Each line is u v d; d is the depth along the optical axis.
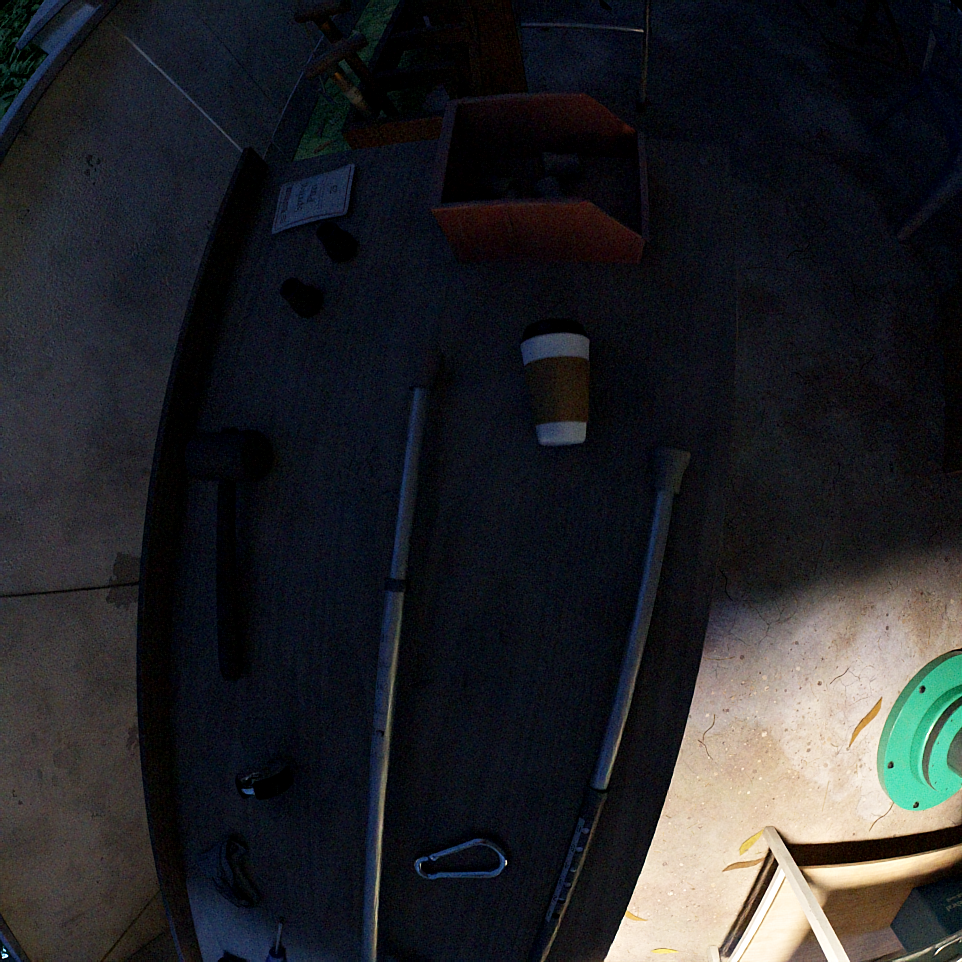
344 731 0.461
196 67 0.929
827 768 0.987
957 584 0.927
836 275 1.066
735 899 1.003
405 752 0.444
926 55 0.516
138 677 0.477
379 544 0.464
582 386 0.381
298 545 0.486
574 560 0.420
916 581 0.967
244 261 0.537
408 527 0.428
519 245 0.419
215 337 0.537
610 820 0.392
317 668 0.472
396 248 0.484
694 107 1.186
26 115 0.501
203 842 0.503
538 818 0.408
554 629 0.419
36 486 0.857
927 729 0.842
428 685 0.443
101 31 0.556
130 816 1.122
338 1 0.430
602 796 0.370
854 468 1.037
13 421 0.768
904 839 0.875
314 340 0.499
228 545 0.474
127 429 1.129
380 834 0.406
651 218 0.421
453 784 0.430
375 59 0.647
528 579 0.428
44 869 0.717
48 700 0.881
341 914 0.449
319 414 0.490
